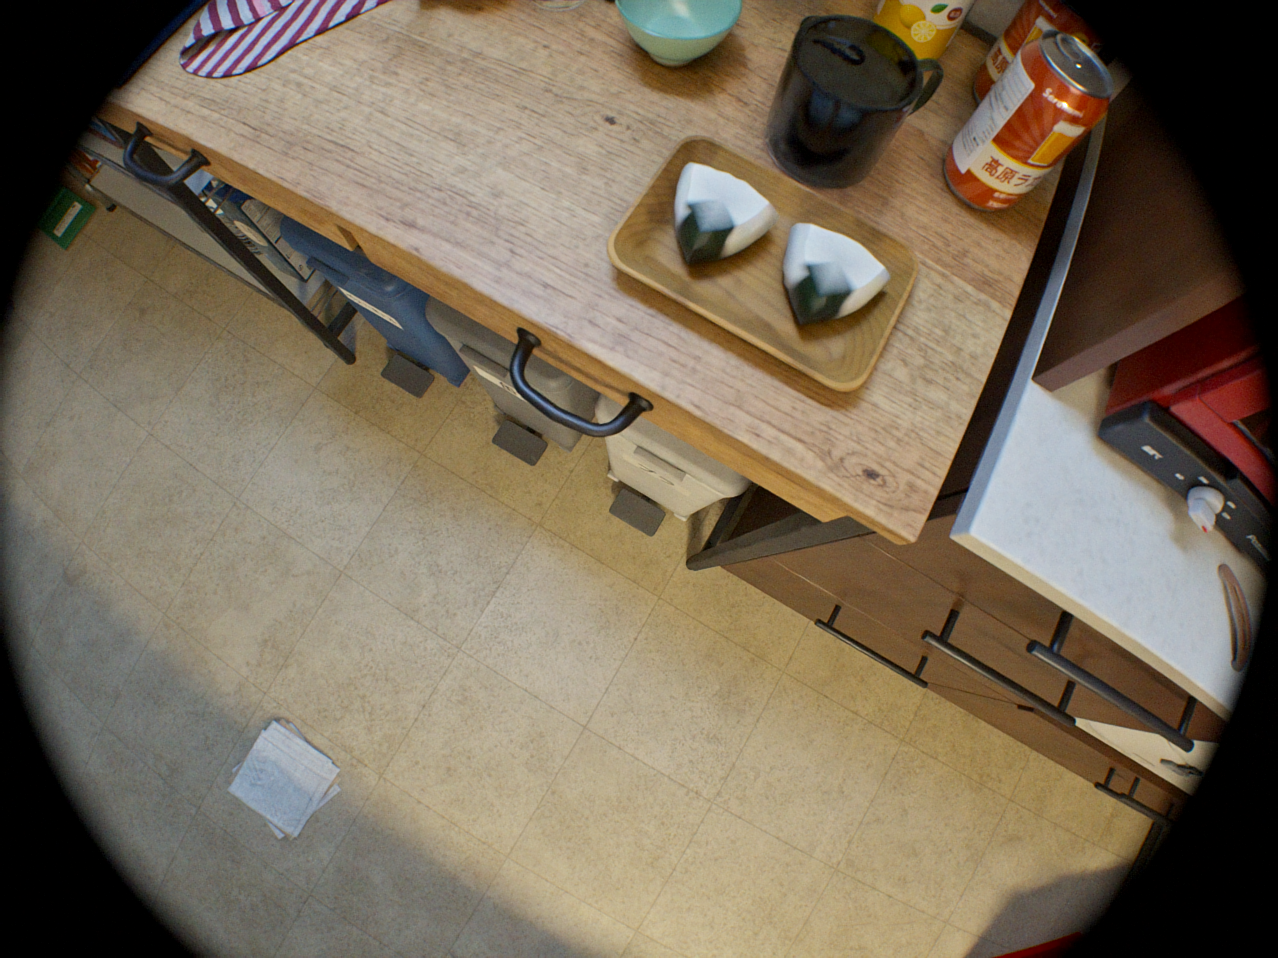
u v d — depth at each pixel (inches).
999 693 30.87
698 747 44.23
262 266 34.30
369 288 32.20
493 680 44.60
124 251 50.96
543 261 14.05
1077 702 23.45
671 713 44.68
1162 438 11.83
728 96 15.41
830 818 43.45
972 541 13.43
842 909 41.94
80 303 49.63
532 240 14.16
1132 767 28.87
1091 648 17.04
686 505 40.96
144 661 43.32
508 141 14.77
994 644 22.77
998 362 16.45
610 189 14.57
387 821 41.96
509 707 44.24
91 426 47.17
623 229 13.54
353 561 45.97
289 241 32.47
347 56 15.27
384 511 46.93
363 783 42.47
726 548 31.66
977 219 14.98
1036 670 22.68
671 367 13.62
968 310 14.34
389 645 44.76
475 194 14.38
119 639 43.53
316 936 39.64
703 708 44.86
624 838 42.57
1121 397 12.86
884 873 42.64
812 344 13.74
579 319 13.77
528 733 43.90
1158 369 11.88
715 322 13.11
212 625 44.30
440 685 44.33
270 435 47.79
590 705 44.54
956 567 17.66
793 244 13.25
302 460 47.48
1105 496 13.47
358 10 15.55
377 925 40.19
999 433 14.21
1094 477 13.56
